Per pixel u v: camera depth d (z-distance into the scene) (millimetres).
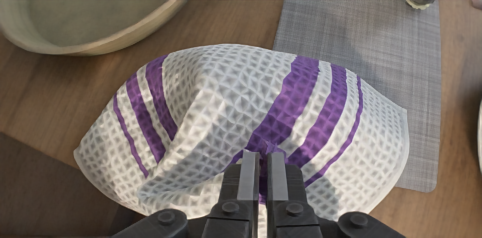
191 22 272
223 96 172
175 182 189
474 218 218
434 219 219
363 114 196
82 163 232
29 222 479
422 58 256
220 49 198
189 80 188
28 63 268
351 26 266
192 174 186
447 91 249
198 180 191
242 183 113
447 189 225
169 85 205
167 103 209
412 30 264
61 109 253
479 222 217
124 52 266
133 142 230
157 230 88
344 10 271
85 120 249
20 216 453
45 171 495
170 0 229
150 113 226
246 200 104
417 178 228
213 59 186
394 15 269
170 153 175
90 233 704
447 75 253
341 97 190
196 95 170
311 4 273
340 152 188
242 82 178
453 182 227
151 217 93
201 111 169
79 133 246
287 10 272
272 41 265
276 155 132
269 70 187
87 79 260
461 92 248
